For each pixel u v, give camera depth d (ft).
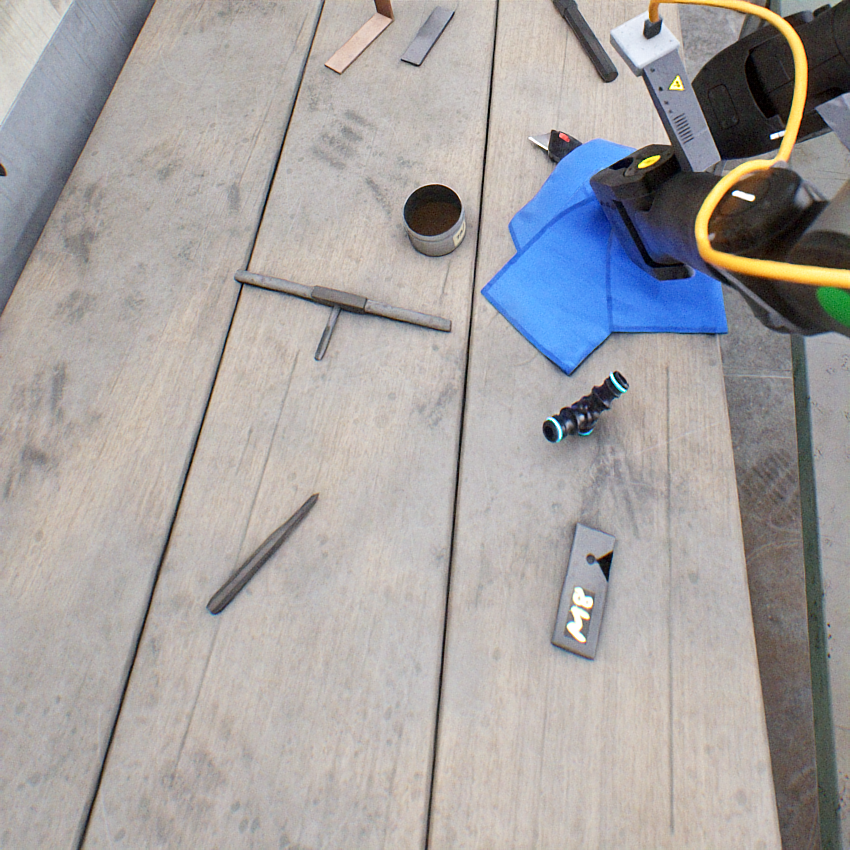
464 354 2.128
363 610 1.758
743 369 4.781
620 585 1.768
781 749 3.642
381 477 1.934
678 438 1.963
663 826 1.512
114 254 2.367
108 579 1.818
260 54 2.875
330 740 1.616
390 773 1.579
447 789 1.560
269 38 2.926
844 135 1.553
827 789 1.724
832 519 1.982
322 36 2.921
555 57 2.804
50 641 1.746
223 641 1.732
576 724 1.615
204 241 2.382
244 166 2.555
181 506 1.911
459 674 1.677
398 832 1.522
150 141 2.638
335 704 1.653
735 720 1.609
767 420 4.577
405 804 1.548
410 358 2.123
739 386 4.708
